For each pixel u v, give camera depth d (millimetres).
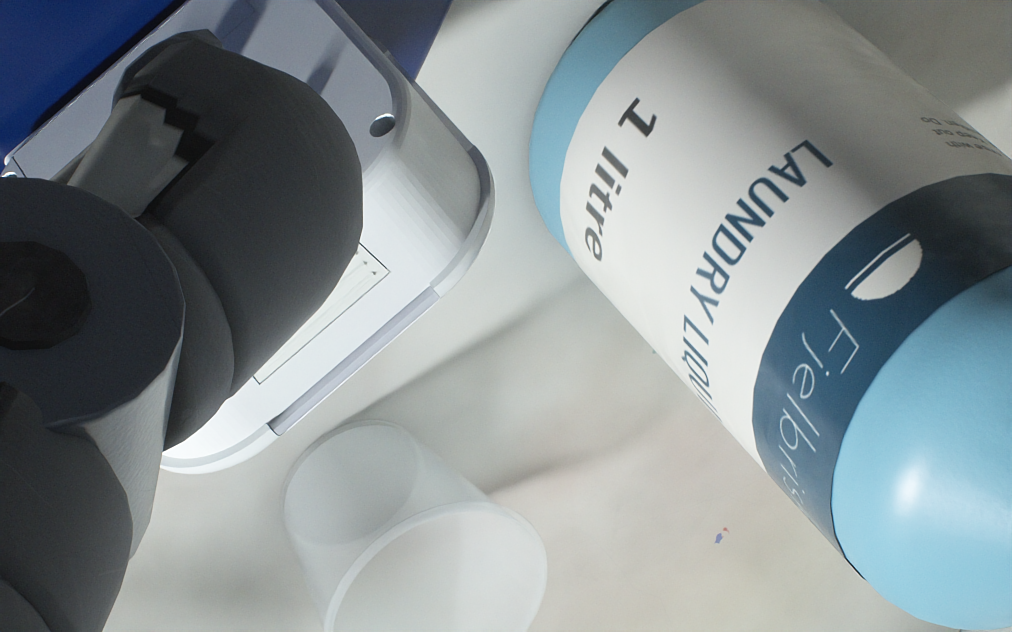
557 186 678
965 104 756
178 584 722
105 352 152
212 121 166
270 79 169
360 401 716
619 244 653
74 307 153
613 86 660
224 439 498
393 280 494
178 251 159
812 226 601
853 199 600
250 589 735
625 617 808
